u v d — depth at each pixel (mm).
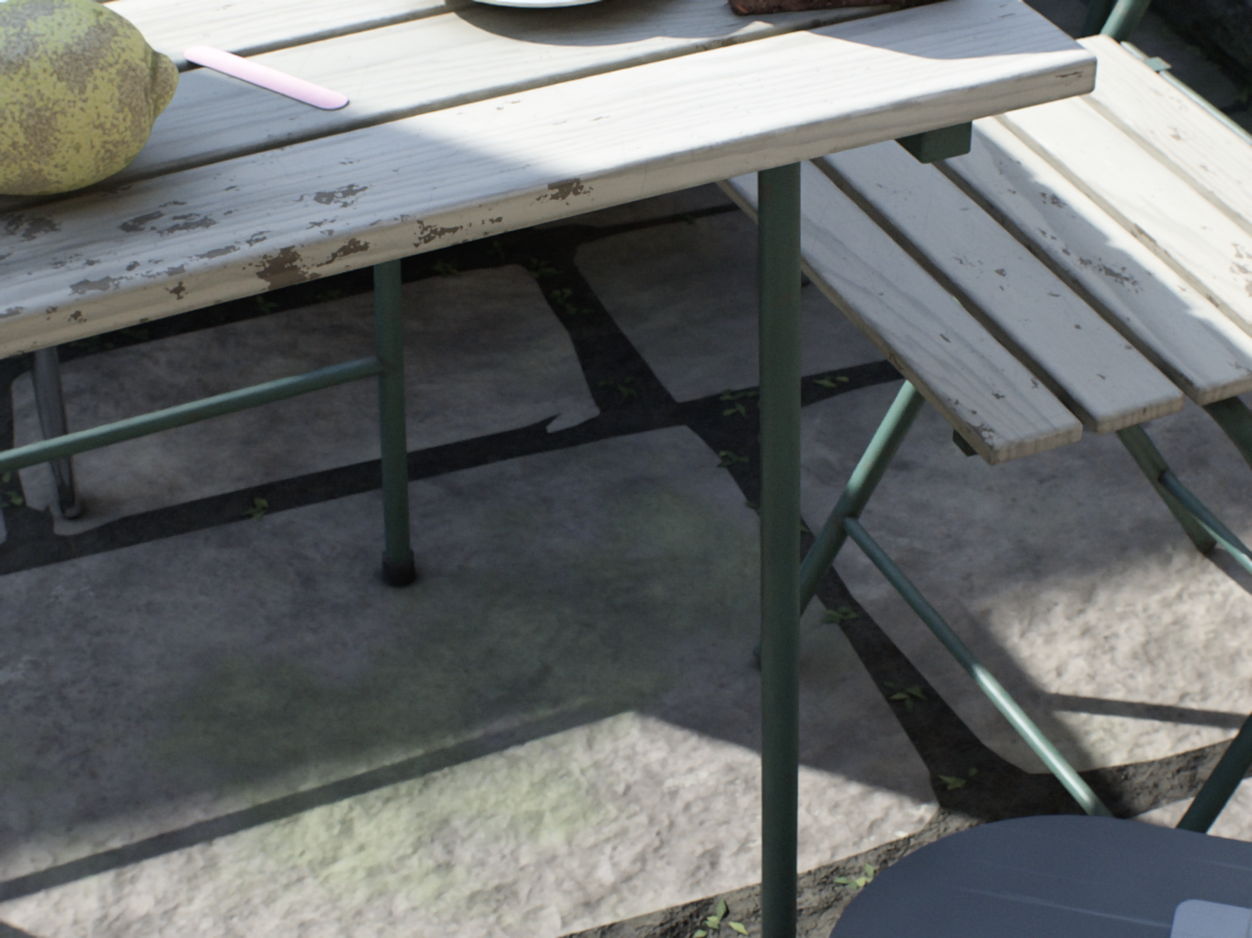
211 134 1003
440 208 957
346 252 948
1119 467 2036
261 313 2225
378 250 954
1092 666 1844
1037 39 1065
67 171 939
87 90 924
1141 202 1470
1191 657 1850
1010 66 1045
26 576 1935
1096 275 1407
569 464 2045
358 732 1794
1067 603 1902
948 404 1310
